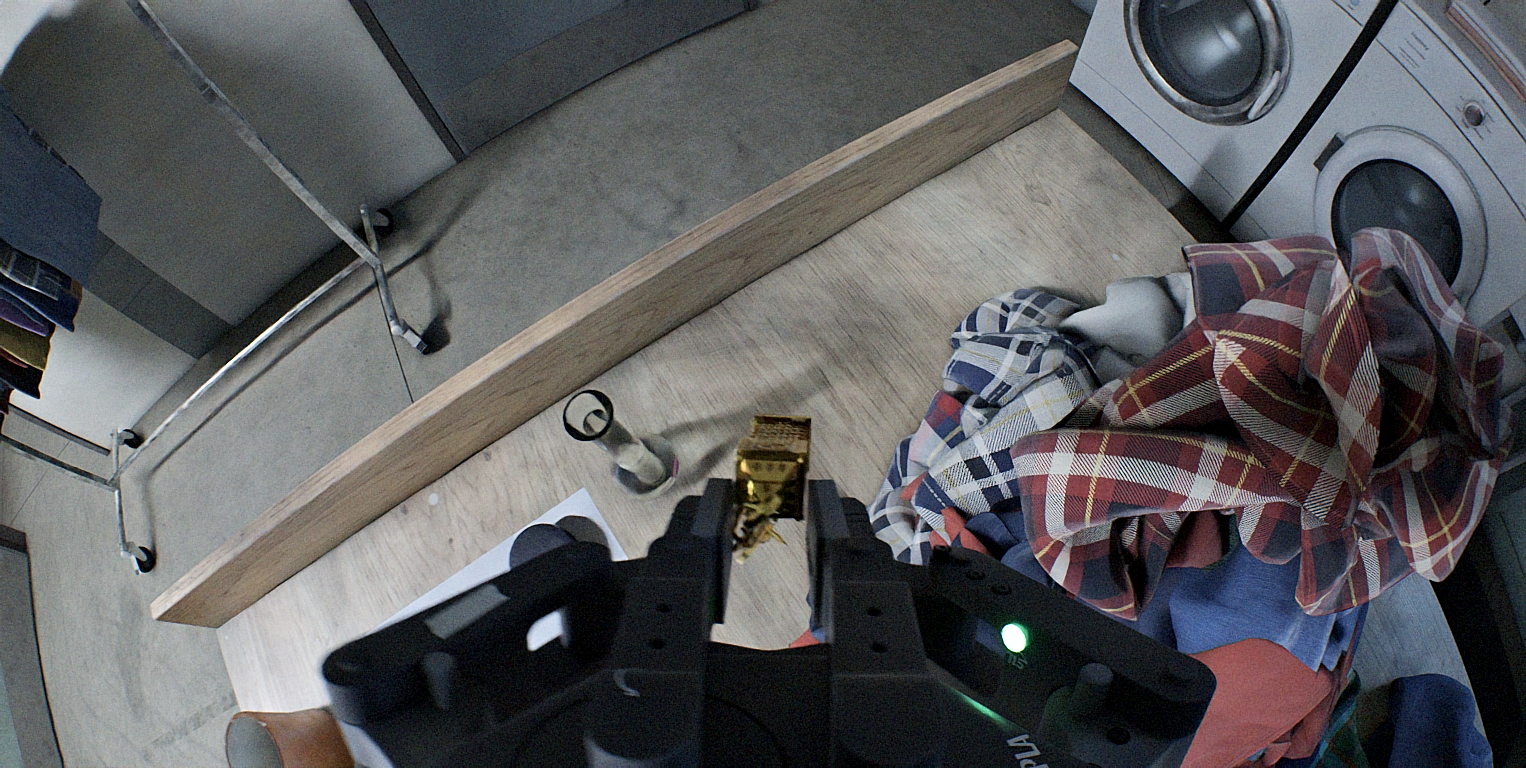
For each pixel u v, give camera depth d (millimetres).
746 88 1853
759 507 131
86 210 841
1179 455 214
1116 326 365
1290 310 176
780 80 1857
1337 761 287
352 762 385
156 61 920
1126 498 220
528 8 1553
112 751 1051
